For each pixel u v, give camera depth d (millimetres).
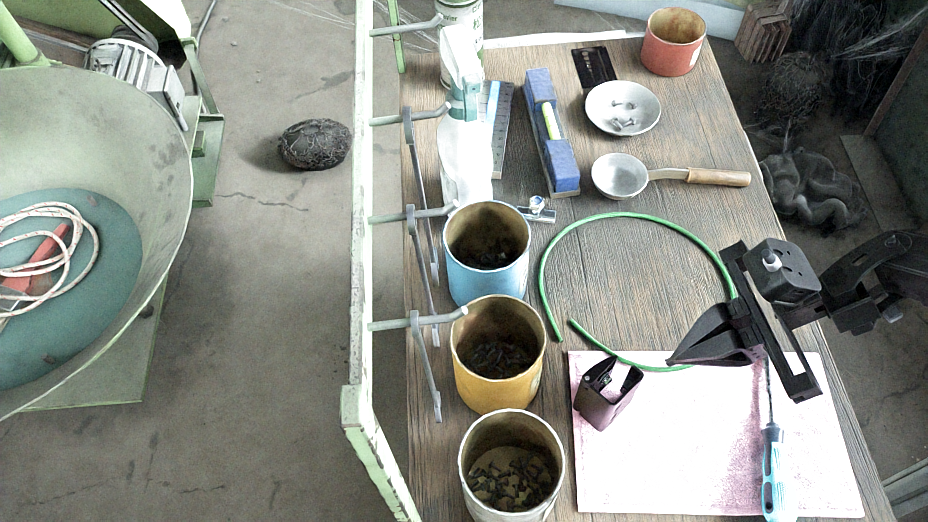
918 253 540
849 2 1849
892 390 1543
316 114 2072
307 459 1508
